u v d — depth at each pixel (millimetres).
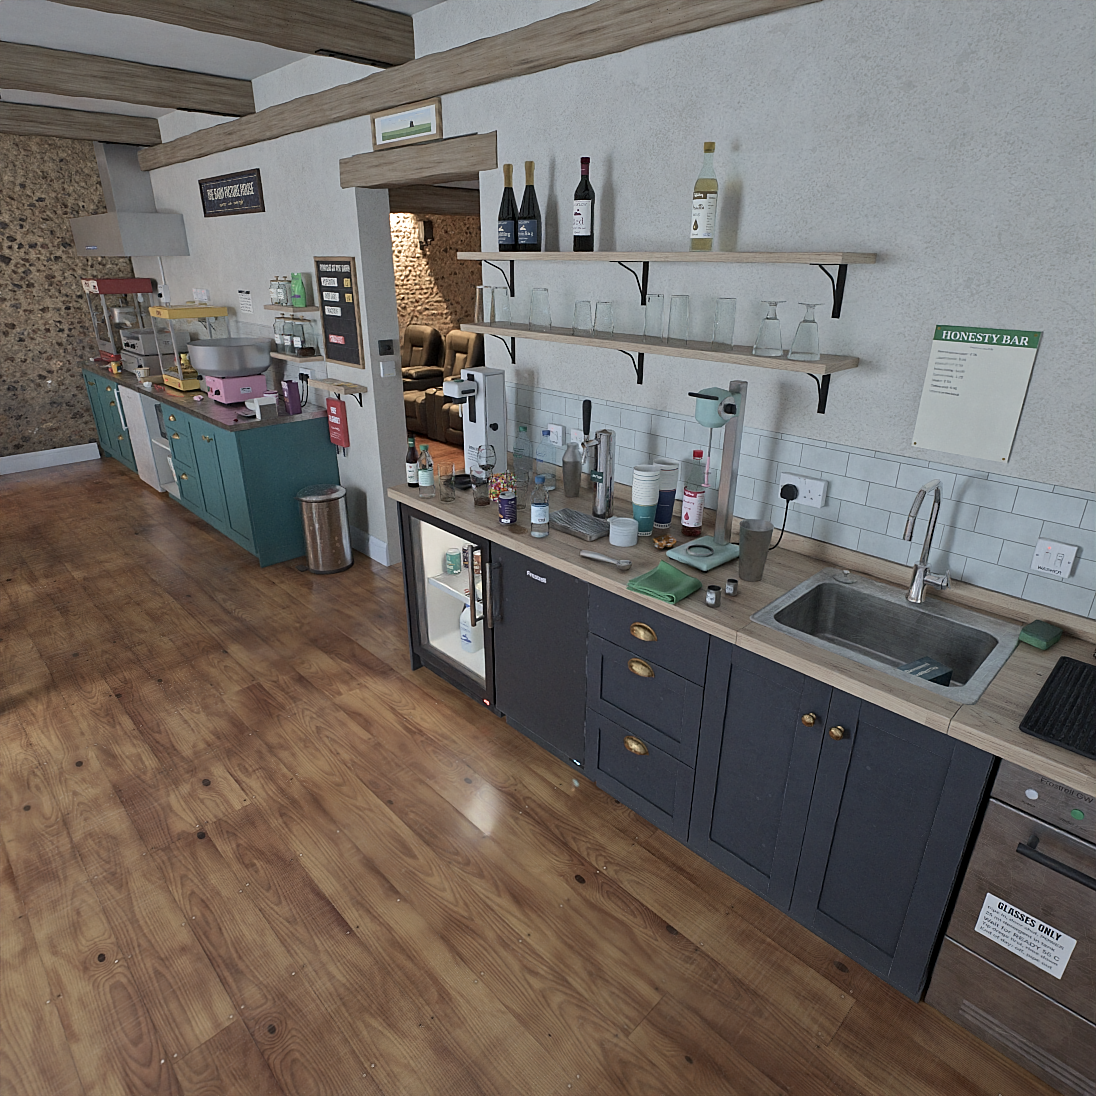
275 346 4695
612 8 2177
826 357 1981
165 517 5165
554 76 2482
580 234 2410
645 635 2042
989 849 1515
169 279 5836
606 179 2443
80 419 6496
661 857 2262
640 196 2364
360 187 3564
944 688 1561
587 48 2279
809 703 1724
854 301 1959
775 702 1807
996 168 1644
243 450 4052
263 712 2969
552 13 2416
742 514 2406
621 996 1833
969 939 1605
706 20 1981
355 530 4563
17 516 5172
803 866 1877
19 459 6216
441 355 8100
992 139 1634
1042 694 1538
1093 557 1709
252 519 4209
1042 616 1814
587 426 2358
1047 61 1526
